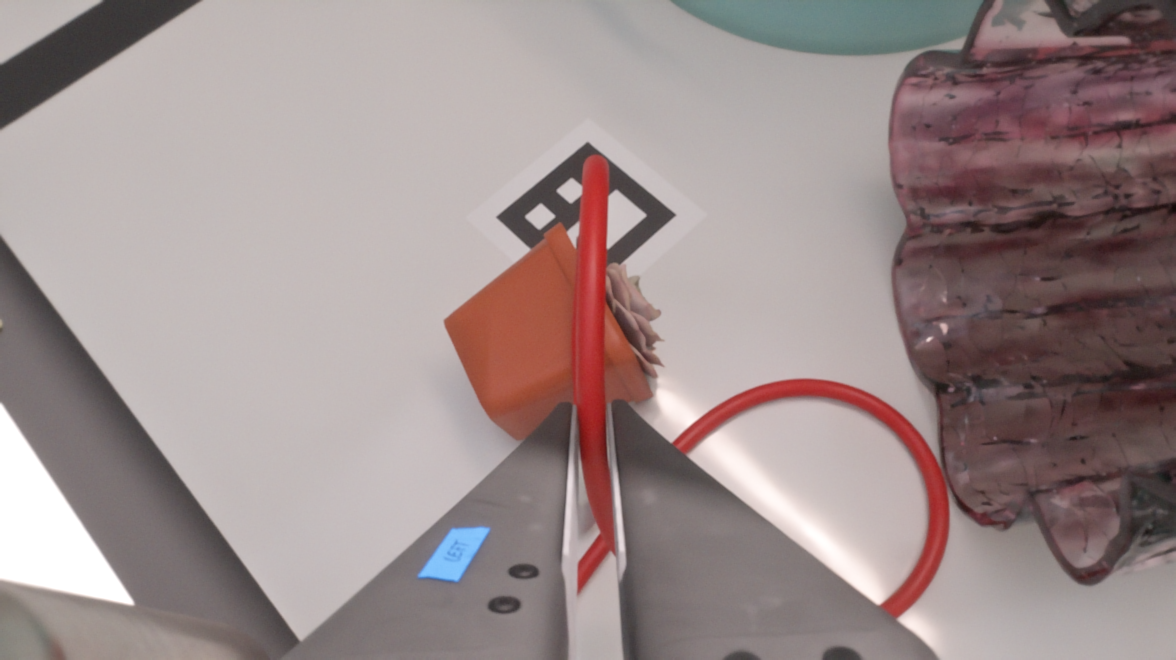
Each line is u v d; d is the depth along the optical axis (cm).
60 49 43.8
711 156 39.1
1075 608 30.4
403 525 32.9
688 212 37.9
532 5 43.4
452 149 40.0
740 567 12.4
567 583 13.5
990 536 31.6
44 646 19.3
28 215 39.8
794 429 33.6
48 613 20.1
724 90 40.6
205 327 36.9
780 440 33.5
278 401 35.3
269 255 38.2
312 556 32.6
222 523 33.4
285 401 35.3
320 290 37.4
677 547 13.1
